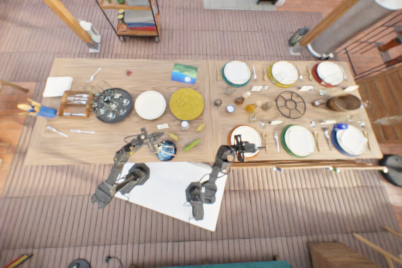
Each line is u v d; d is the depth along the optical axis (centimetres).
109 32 209.2
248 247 143.5
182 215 94.9
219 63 114.3
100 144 93.1
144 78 107.7
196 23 221.0
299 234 148.5
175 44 208.3
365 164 100.9
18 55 192.3
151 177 100.6
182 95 99.8
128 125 97.3
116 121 97.3
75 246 138.3
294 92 107.2
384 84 165.2
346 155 97.3
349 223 153.4
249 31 221.5
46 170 155.5
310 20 233.1
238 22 225.3
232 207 152.8
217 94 106.7
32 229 139.9
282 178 163.2
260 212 152.6
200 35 214.9
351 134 100.1
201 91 106.8
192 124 99.4
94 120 97.3
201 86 107.9
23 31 203.3
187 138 96.6
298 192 159.8
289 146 95.3
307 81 113.2
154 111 97.0
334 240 148.4
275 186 160.4
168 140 91.4
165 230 144.4
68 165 157.8
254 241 145.1
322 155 97.3
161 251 140.2
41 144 91.5
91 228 142.2
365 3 147.3
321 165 93.7
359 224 153.6
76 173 155.4
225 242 143.8
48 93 98.2
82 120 96.9
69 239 139.0
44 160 89.0
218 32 218.0
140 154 92.4
